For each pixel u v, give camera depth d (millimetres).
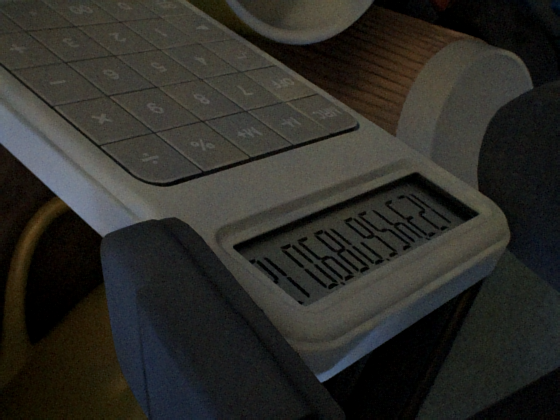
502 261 552
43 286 337
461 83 309
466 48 316
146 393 124
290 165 154
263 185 145
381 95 317
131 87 161
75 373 293
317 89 187
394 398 392
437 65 311
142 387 125
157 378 106
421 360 397
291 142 161
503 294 542
